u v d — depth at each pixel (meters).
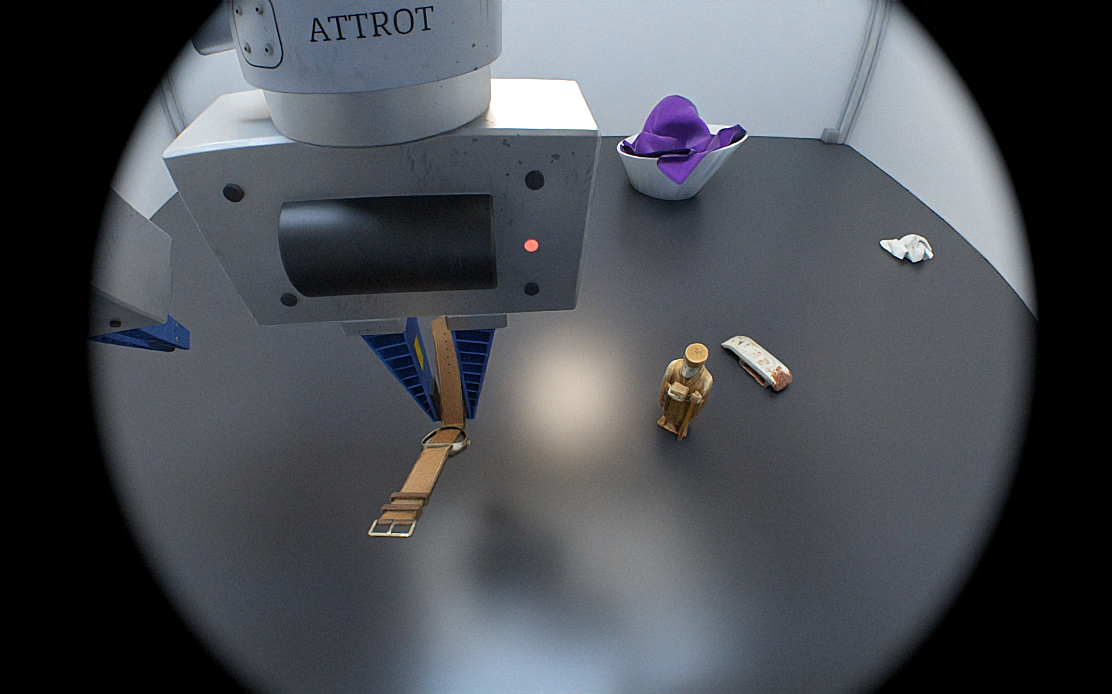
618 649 0.254
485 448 0.360
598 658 0.251
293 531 0.306
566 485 0.336
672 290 0.508
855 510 0.313
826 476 0.335
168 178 0.735
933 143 0.644
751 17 0.711
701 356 0.300
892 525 0.302
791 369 0.419
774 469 0.342
